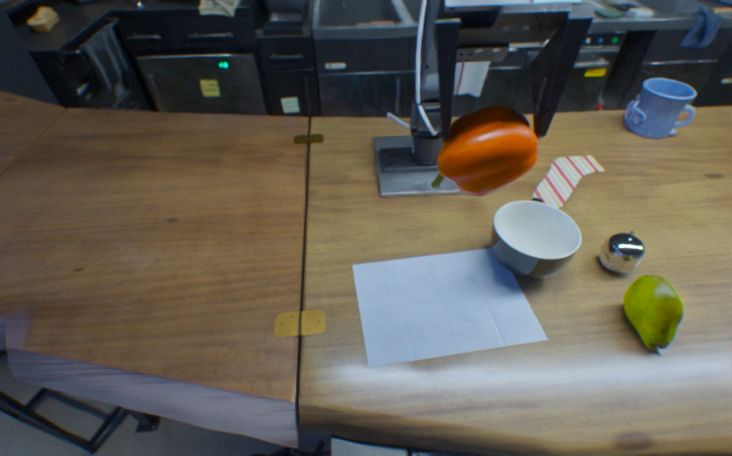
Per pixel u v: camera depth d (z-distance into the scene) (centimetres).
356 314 53.3
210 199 70.6
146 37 161.0
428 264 59.7
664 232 65.0
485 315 53.2
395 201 70.4
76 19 147.8
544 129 34.2
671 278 58.0
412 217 67.4
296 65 179.2
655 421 43.4
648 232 65.0
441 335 51.0
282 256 60.8
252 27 166.2
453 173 34.3
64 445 127.5
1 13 114.8
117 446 127.4
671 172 77.2
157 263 59.6
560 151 82.5
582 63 186.1
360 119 91.9
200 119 91.5
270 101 190.1
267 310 53.6
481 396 45.3
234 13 161.7
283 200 70.5
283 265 59.5
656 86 86.3
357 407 44.4
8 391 140.1
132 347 49.6
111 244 62.5
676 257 61.0
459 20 28.8
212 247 62.1
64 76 131.3
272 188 73.0
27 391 140.1
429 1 58.9
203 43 168.8
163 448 127.0
